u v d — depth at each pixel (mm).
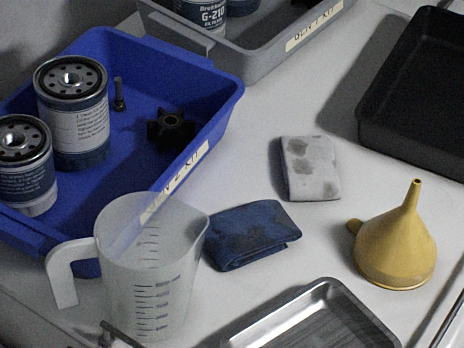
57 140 908
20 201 864
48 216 900
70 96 867
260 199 940
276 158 989
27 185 851
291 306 814
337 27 1185
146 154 976
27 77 1208
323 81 1097
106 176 947
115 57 1042
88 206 913
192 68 991
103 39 1033
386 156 1002
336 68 1118
